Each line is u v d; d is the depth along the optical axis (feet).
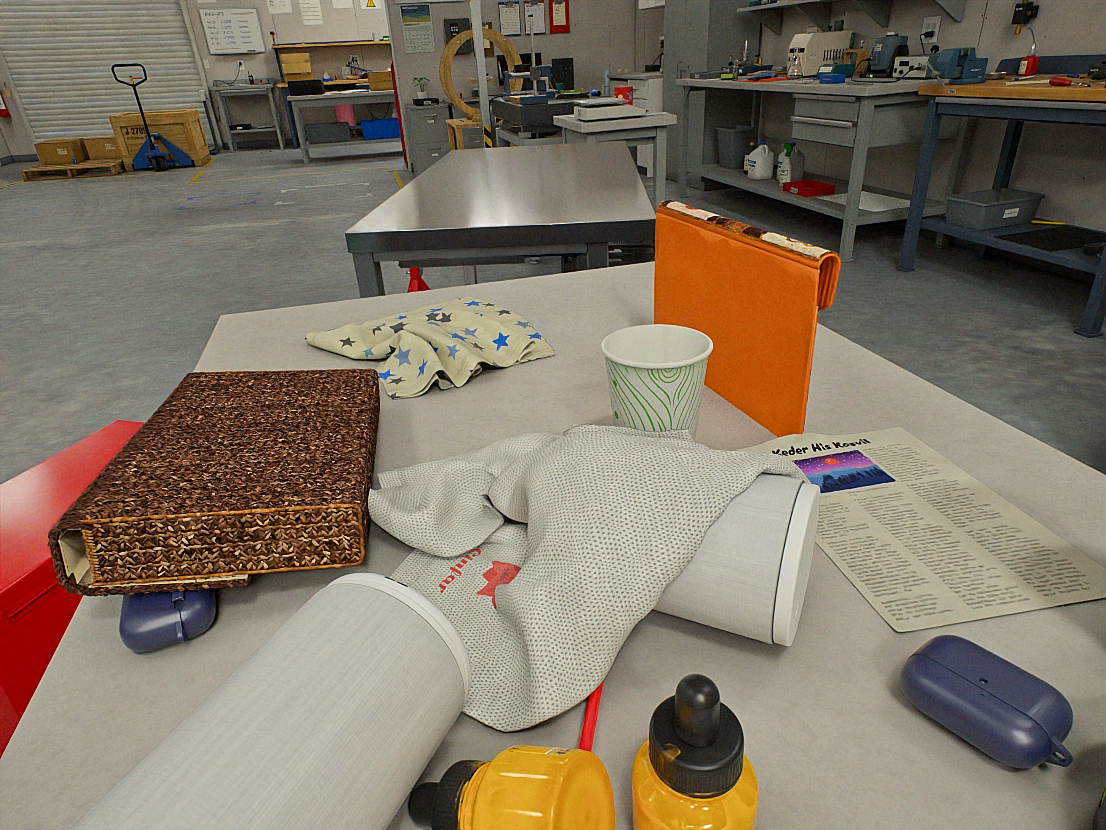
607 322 2.896
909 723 1.154
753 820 0.925
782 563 1.159
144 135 31.108
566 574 1.206
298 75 35.687
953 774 1.075
